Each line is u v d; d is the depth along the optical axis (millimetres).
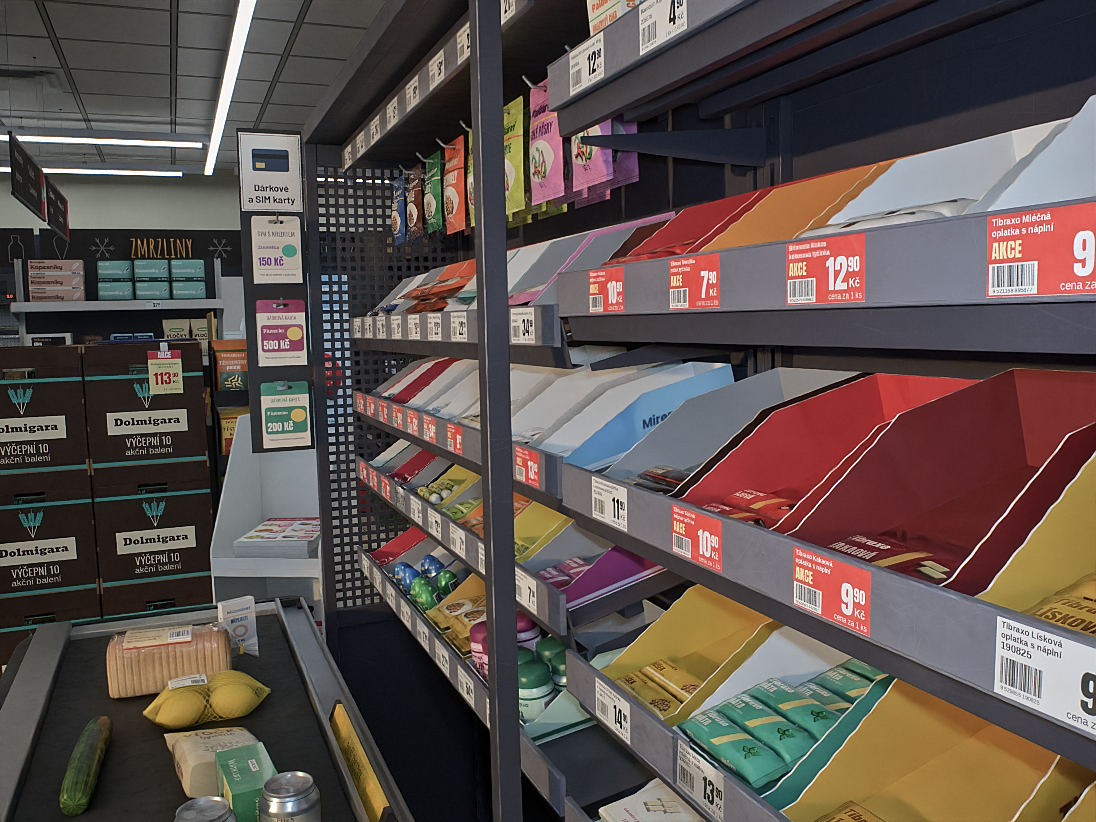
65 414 3105
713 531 658
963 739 689
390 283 1992
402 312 1559
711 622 943
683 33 643
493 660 898
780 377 955
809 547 557
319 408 1942
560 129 880
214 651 1654
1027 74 690
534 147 1141
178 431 3254
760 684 773
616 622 1266
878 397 824
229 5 4285
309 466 2644
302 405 1888
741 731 712
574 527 1117
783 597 585
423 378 1761
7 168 7503
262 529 2493
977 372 753
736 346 992
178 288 4383
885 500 642
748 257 599
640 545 795
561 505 955
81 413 3125
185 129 6936
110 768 1363
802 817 631
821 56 753
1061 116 665
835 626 539
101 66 5195
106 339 4463
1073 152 485
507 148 1235
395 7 1112
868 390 818
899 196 630
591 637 1253
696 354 973
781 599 587
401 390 1745
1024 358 710
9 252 7438
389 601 1705
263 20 4520
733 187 1064
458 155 1468
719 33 621
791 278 558
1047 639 403
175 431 3250
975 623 441
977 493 667
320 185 1916
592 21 817
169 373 3223
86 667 1781
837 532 627
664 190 1211
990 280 421
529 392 1219
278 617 2101
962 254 436
